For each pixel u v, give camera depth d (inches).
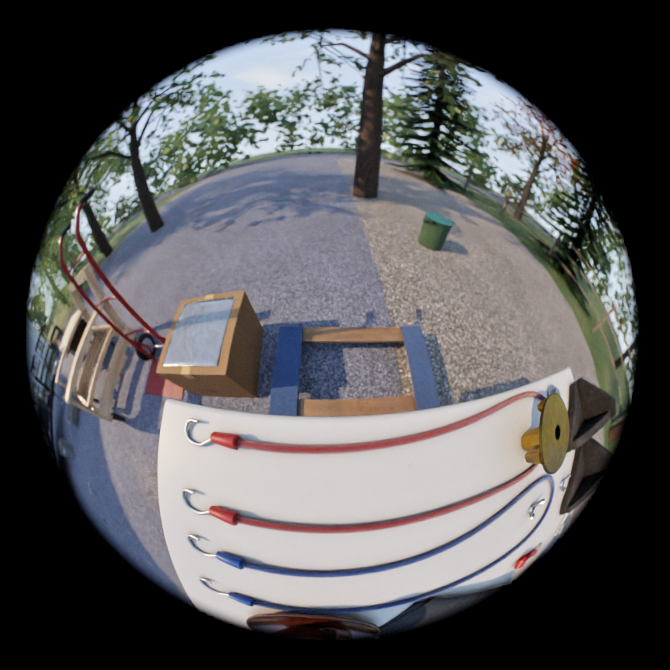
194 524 3.26
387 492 4.77
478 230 90.86
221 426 5.89
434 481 4.81
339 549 3.48
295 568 2.82
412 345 35.23
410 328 37.43
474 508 3.74
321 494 4.79
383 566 2.75
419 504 4.36
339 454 5.61
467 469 4.85
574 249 56.38
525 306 51.95
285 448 5.38
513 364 37.88
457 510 3.90
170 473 4.36
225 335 26.54
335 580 2.47
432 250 65.59
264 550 3.22
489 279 58.66
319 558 3.21
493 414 5.97
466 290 53.24
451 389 35.38
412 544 3.34
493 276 60.39
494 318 47.01
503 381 35.39
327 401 30.20
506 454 4.80
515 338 42.86
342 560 3.15
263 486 4.82
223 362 24.08
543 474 3.30
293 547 3.46
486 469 4.66
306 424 6.17
